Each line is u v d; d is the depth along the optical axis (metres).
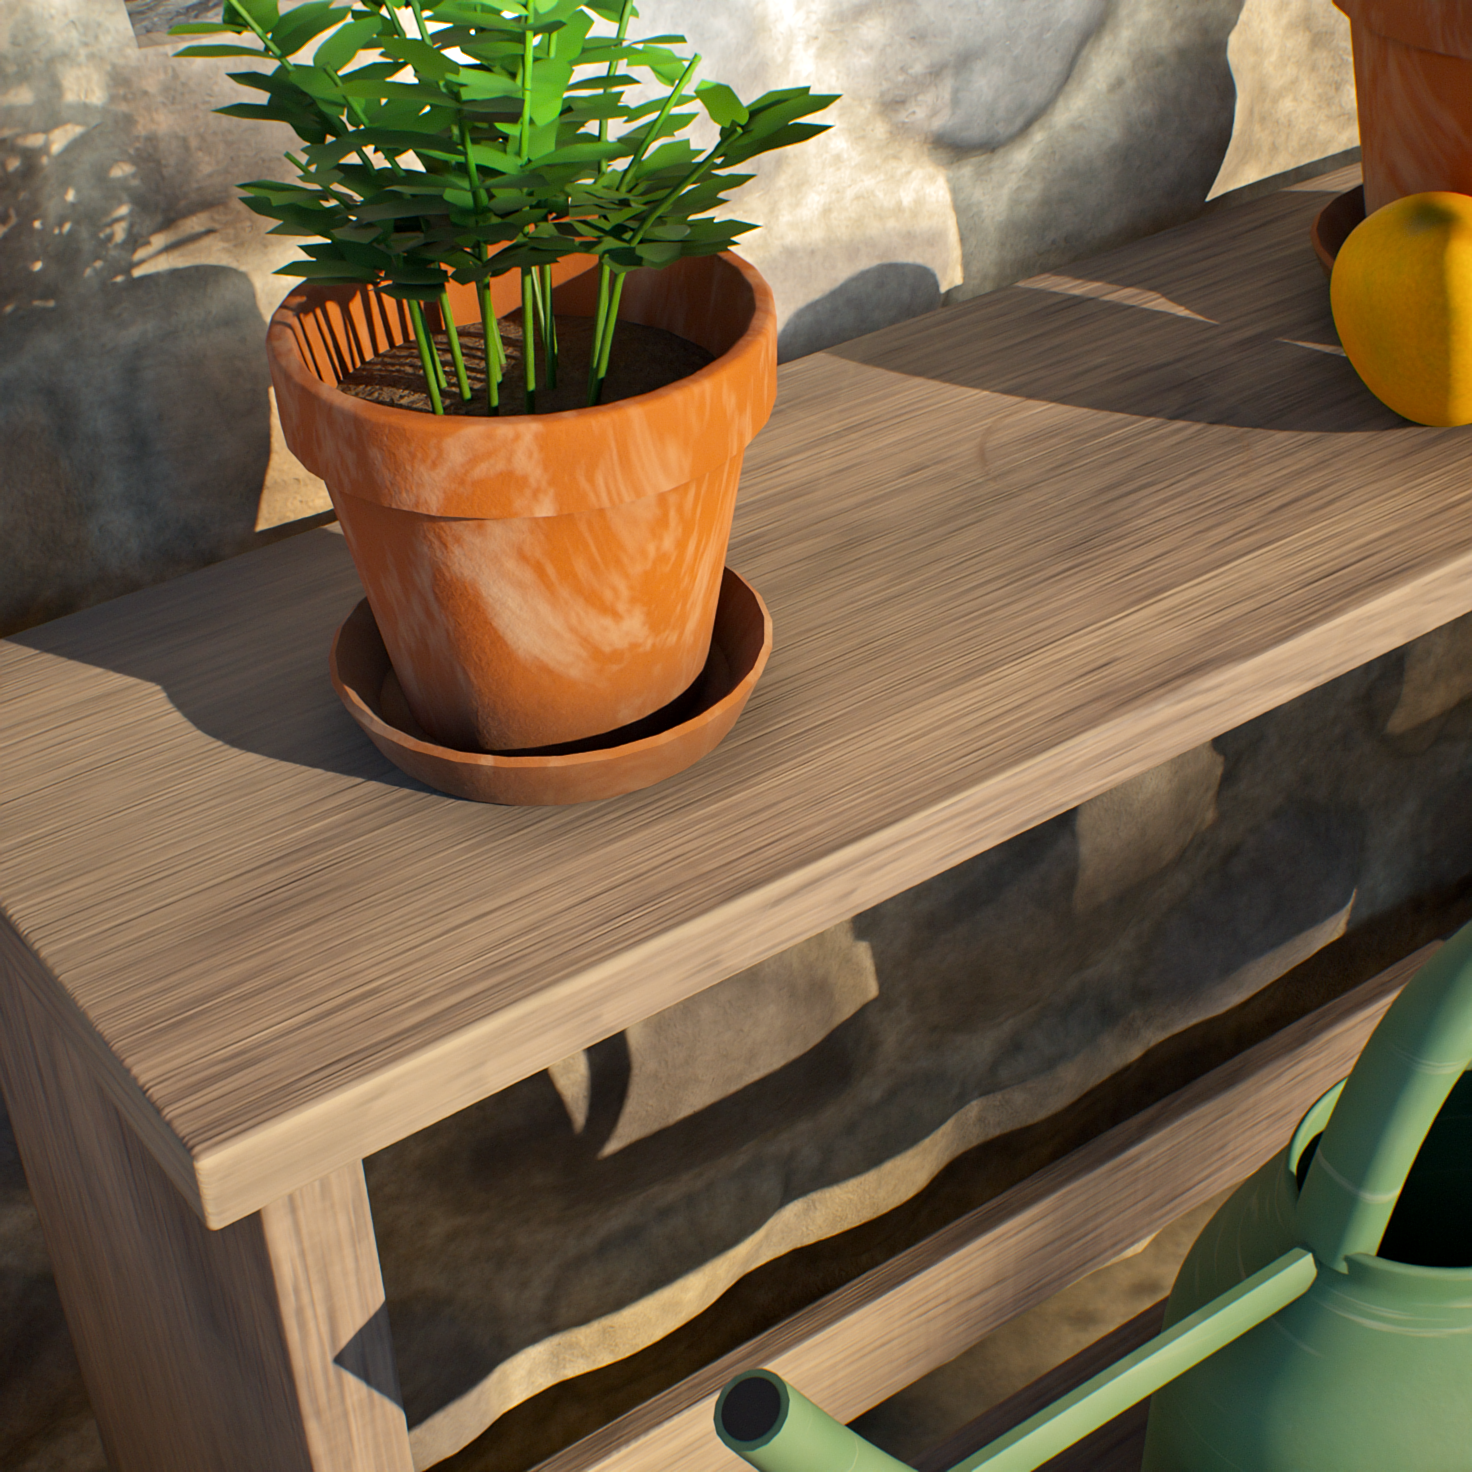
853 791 0.685
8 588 0.788
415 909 0.646
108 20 0.731
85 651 0.760
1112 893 1.242
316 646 0.758
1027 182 0.992
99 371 0.783
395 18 0.643
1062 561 0.787
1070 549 0.793
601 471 0.610
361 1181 0.613
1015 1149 1.325
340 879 0.658
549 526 0.624
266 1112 0.583
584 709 0.674
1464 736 1.413
